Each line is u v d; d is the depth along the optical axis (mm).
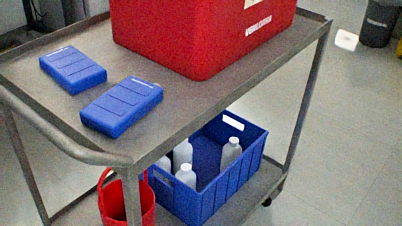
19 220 1549
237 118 1451
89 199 1373
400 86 2395
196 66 815
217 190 1244
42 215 1216
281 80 2403
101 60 904
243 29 864
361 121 2107
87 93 801
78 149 527
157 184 1295
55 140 540
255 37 929
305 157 1878
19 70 866
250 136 1451
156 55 881
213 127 1571
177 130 679
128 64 893
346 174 1794
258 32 929
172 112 758
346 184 1745
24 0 2562
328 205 1650
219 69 863
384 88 2371
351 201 1668
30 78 841
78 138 684
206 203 1232
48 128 553
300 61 2592
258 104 2202
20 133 1963
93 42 972
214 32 777
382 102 2253
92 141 652
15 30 2665
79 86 787
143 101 731
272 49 966
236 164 1282
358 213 1617
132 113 706
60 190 1680
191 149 1399
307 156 1883
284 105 2202
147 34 866
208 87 828
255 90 2310
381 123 2098
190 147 1399
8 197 1639
